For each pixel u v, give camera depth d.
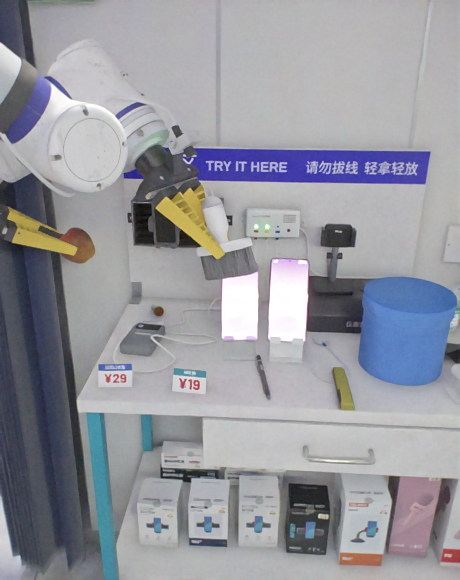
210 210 0.790
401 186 1.196
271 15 1.096
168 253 1.287
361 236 1.245
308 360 1.069
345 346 1.125
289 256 1.273
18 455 1.378
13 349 1.274
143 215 1.211
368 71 1.127
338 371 1.012
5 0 1.038
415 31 1.094
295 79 1.140
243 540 1.212
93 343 1.420
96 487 1.035
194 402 0.941
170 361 1.064
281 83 1.145
